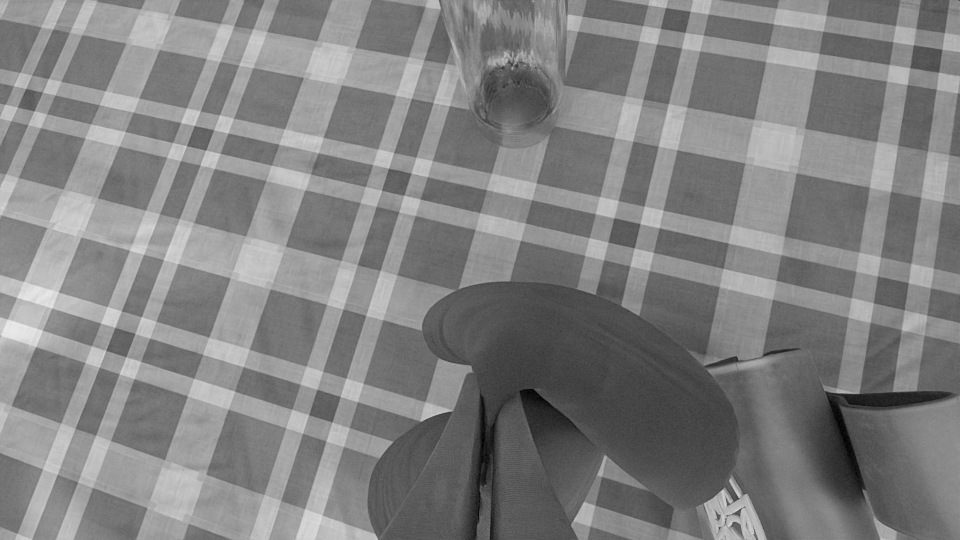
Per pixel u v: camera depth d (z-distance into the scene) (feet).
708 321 1.153
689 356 0.493
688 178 1.222
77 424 1.291
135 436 1.266
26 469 1.284
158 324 1.317
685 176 1.224
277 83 1.414
